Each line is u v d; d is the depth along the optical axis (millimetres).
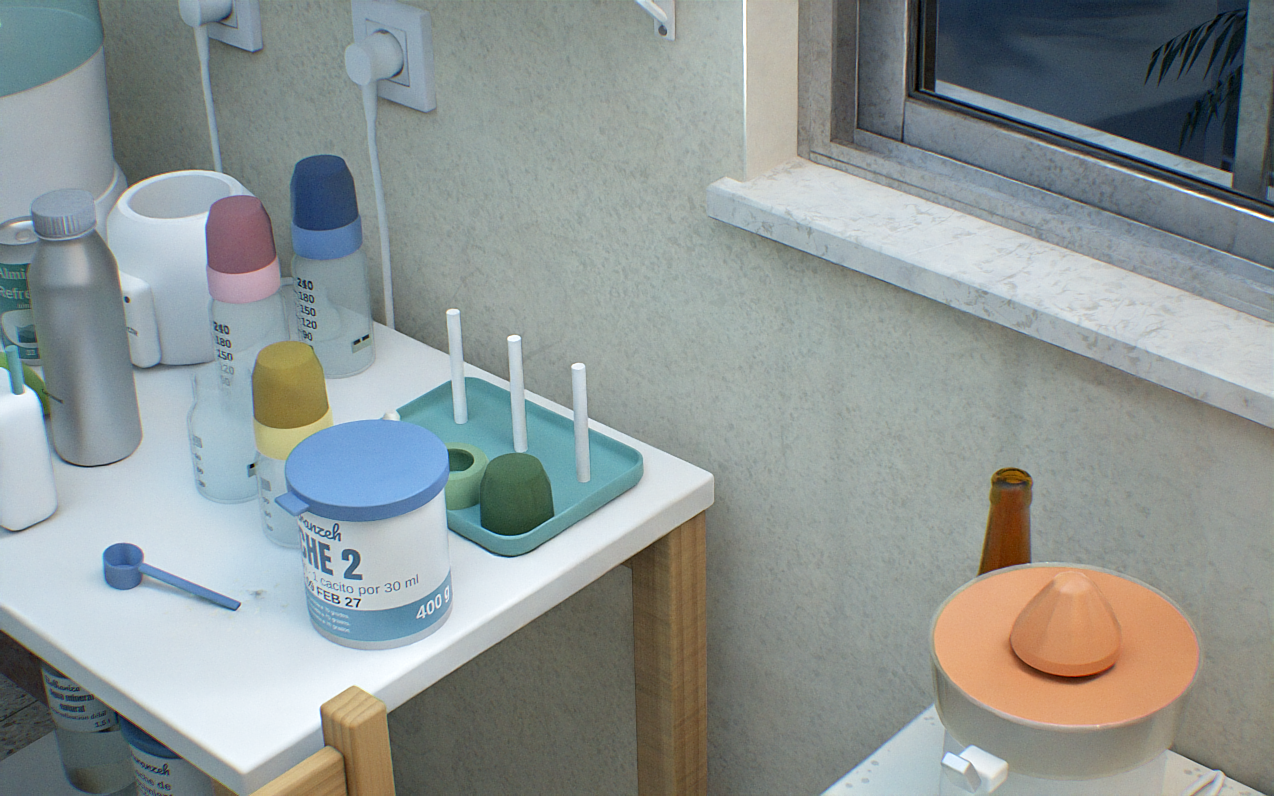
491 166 1784
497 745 2116
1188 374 1376
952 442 1565
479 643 1549
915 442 1590
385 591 1493
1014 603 1387
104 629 1541
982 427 1541
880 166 1591
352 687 1417
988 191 1566
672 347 1725
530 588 1576
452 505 1653
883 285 1551
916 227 1537
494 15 1710
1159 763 1354
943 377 1547
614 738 1982
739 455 1722
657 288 1709
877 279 1552
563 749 2043
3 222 1840
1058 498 1518
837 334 1600
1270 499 1395
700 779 1840
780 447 1687
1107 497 1488
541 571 1593
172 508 1672
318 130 1922
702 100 1597
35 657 2764
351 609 1501
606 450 1713
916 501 1612
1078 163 1513
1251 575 1429
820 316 1604
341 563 1483
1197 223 1465
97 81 1908
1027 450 1521
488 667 2072
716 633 1826
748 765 1868
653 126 1642
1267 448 1381
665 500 1668
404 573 1492
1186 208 1466
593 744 2008
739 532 1757
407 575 1494
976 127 1561
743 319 1659
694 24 1572
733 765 1881
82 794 2310
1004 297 1455
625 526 1640
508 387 1814
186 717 1456
